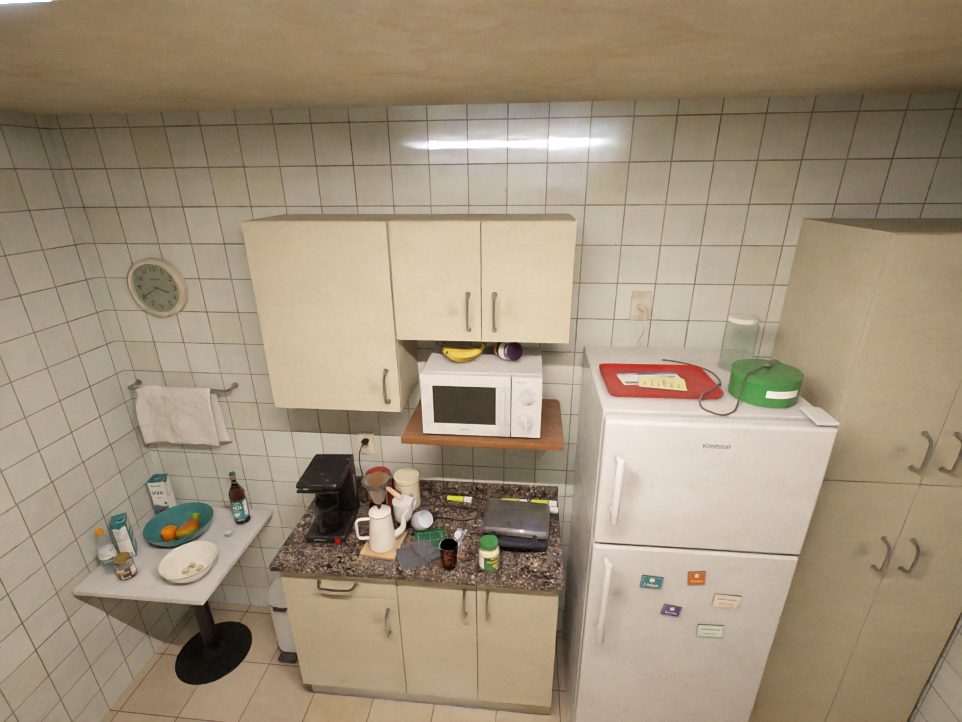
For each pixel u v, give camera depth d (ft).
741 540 4.971
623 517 5.011
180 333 7.350
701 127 5.636
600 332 6.682
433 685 7.184
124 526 7.233
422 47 3.194
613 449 4.723
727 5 2.452
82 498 7.029
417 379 7.114
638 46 3.227
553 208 6.135
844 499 5.441
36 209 6.268
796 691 6.622
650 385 5.270
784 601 5.213
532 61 3.624
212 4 2.359
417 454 7.741
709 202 5.927
